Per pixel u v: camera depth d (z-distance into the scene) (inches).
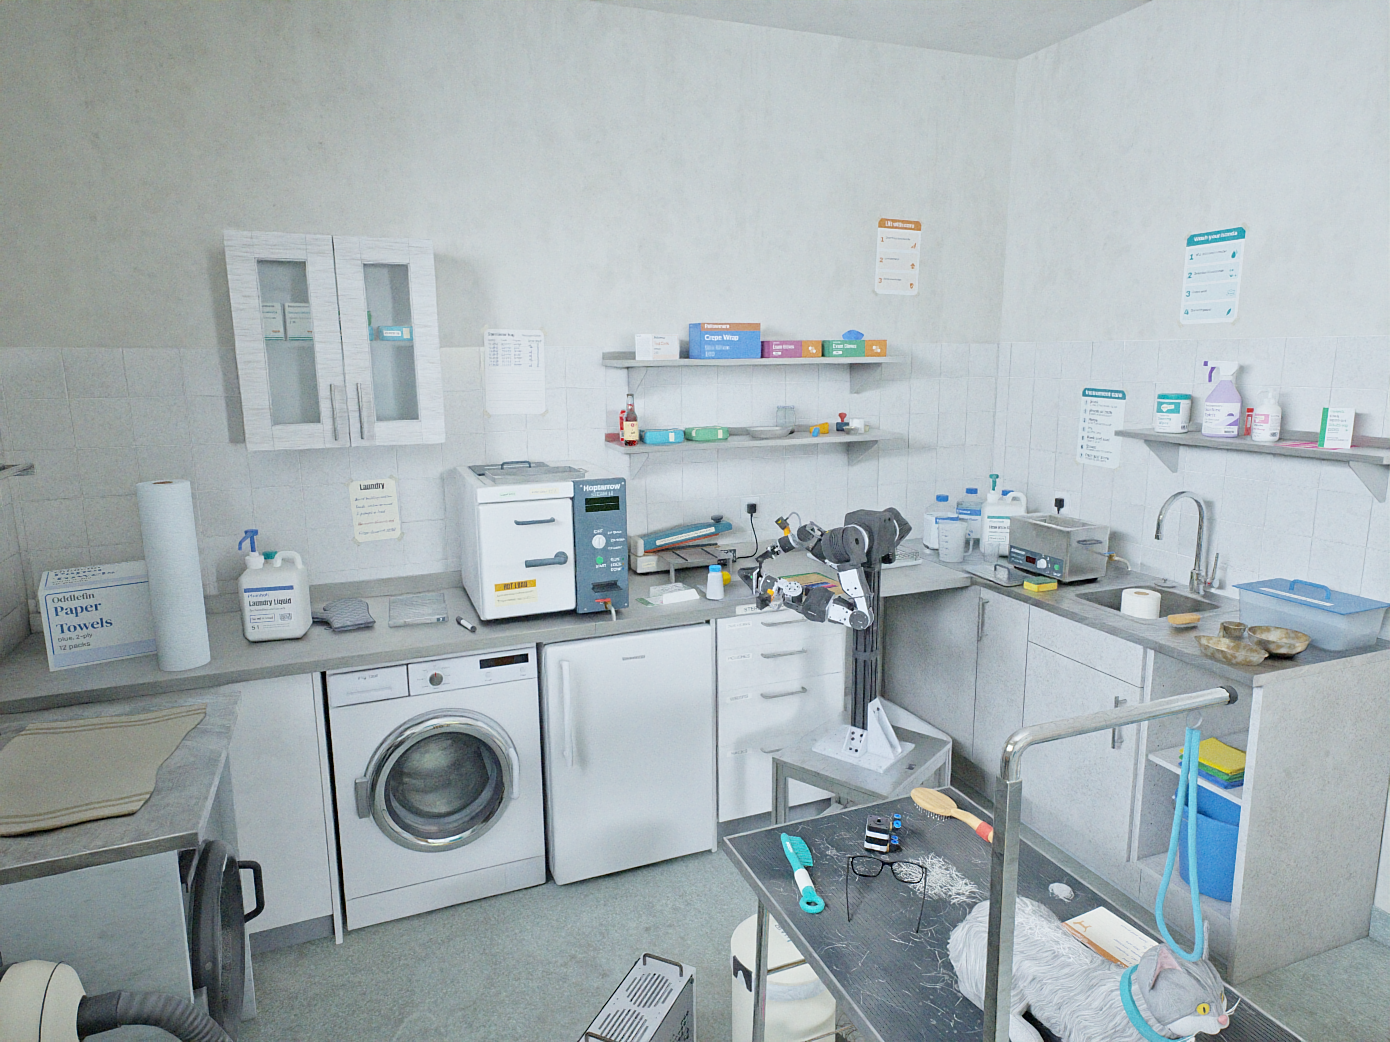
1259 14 107.61
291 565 102.04
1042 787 119.81
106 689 88.43
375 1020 91.53
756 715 118.76
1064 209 137.43
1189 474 120.24
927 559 137.34
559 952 101.16
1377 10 96.04
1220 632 98.09
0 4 95.97
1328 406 102.99
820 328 139.28
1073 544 121.09
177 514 90.24
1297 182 104.72
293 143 107.99
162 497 89.18
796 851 66.16
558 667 105.76
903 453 148.89
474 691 105.23
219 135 105.06
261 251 98.04
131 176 102.58
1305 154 103.69
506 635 102.88
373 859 104.11
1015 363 149.34
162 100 102.48
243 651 98.17
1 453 101.67
